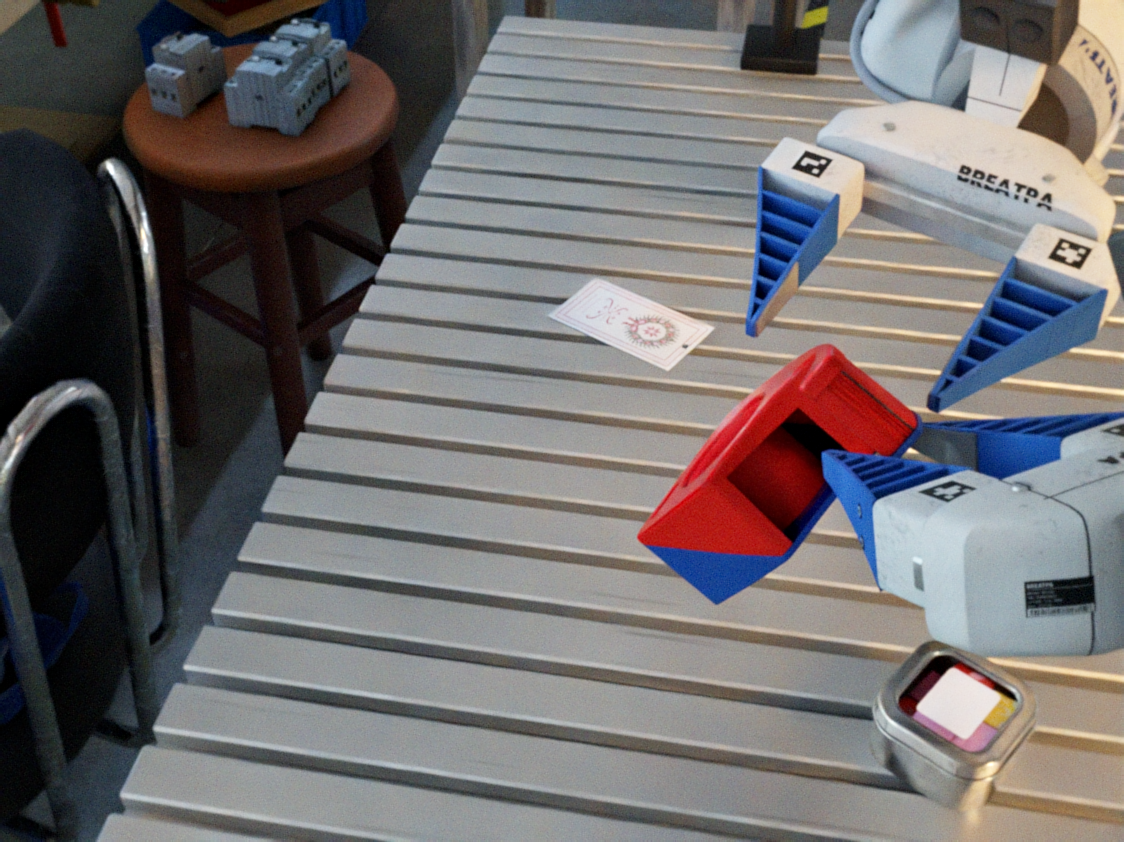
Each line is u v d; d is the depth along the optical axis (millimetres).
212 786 612
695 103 1067
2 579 679
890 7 712
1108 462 400
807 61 1092
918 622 680
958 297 878
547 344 845
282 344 1561
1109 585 376
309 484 755
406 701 648
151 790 611
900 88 739
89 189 789
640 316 865
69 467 722
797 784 611
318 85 1511
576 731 638
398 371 827
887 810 601
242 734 633
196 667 662
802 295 891
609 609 688
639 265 907
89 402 690
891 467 459
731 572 527
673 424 792
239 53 1621
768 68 1100
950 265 904
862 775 620
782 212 604
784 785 611
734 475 525
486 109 1062
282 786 612
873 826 595
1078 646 380
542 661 667
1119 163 997
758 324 569
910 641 671
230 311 1615
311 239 1811
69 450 717
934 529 386
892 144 599
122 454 800
